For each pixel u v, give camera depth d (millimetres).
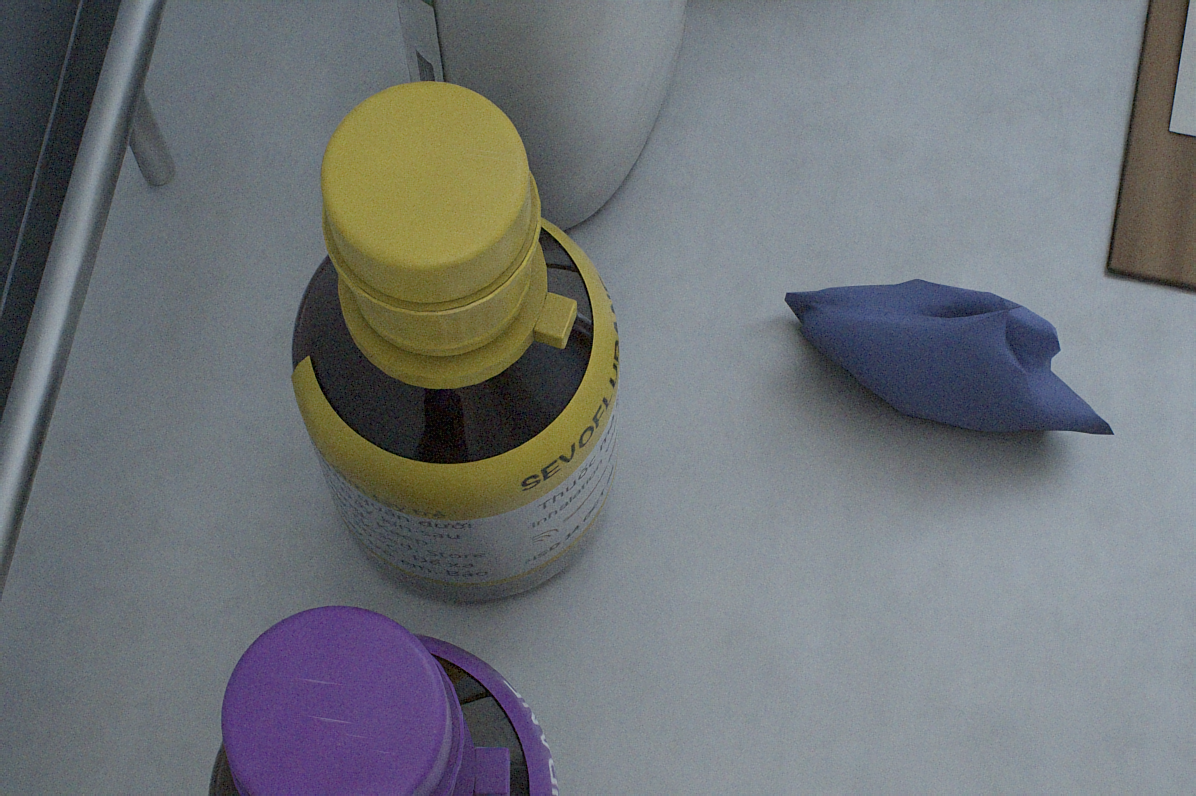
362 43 556
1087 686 502
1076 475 518
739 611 509
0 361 649
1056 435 522
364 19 558
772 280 535
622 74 485
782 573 511
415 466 429
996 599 509
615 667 505
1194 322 530
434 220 368
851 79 552
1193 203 537
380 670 344
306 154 546
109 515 517
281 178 544
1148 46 551
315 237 539
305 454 522
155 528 516
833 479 519
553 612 509
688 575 511
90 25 687
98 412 525
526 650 506
